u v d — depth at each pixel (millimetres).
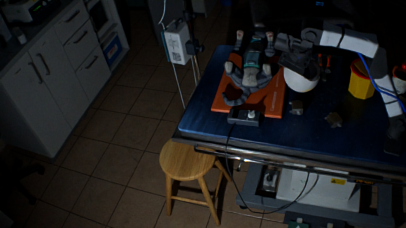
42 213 2012
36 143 2118
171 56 1723
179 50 1663
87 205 2025
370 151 1145
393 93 1008
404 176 1087
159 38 3041
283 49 1019
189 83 2706
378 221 1578
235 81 1388
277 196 1774
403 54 2639
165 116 2484
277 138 1252
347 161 1172
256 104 1366
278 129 1281
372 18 2977
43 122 2065
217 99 1416
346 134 1216
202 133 1324
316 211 1688
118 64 2962
